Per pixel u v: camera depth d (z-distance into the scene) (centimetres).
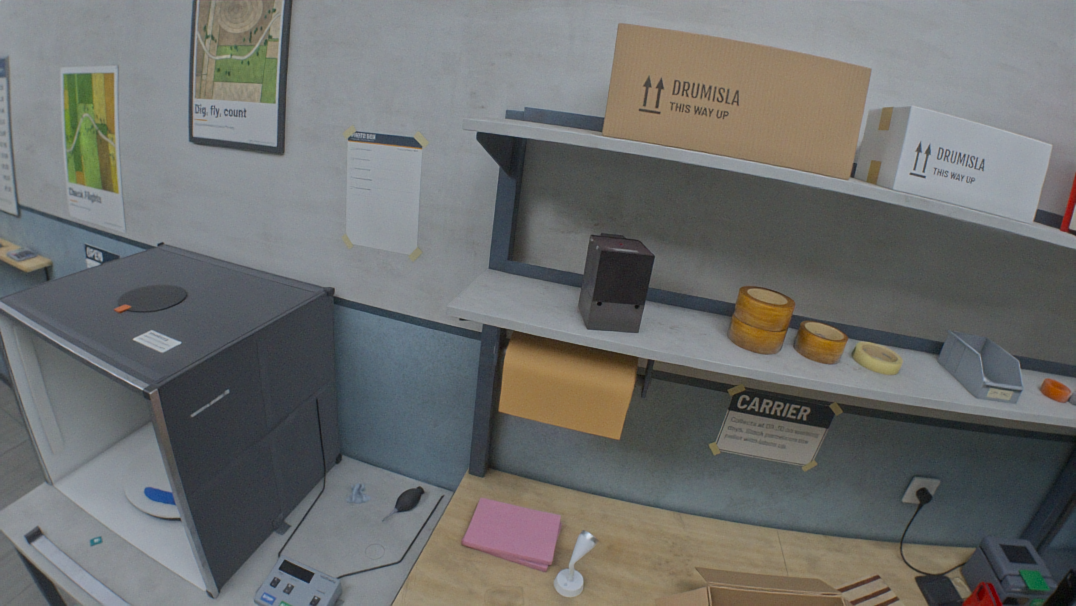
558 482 128.3
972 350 75.1
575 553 92.6
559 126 94.0
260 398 101.8
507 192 104.6
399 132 112.7
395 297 124.7
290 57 114.4
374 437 139.9
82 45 132.3
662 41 69.1
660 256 105.9
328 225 124.0
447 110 108.6
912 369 81.7
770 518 116.4
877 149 75.5
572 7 96.5
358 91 112.4
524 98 103.9
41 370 98.3
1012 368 72.3
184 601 84.7
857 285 96.8
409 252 120.1
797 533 113.8
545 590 94.4
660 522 117.0
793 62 65.5
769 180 96.2
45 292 94.0
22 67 144.4
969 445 98.1
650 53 69.9
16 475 163.6
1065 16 69.6
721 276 103.8
